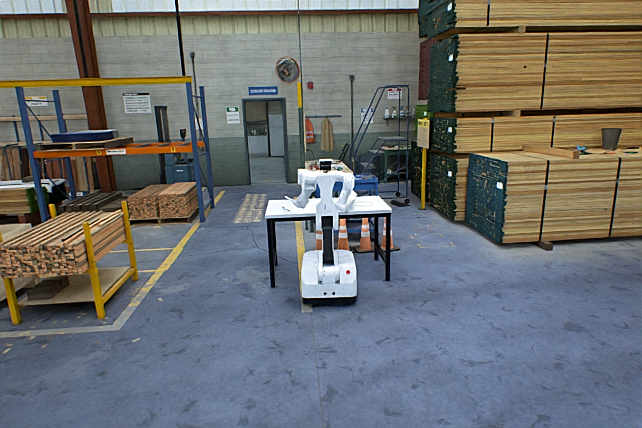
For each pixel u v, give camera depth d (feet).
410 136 35.346
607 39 19.943
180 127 33.585
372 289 14.246
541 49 19.803
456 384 9.257
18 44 31.171
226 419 8.406
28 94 32.046
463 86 19.894
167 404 8.890
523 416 8.243
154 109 33.091
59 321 12.644
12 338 11.737
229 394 9.151
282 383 9.470
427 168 25.169
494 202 17.943
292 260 17.227
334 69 33.533
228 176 34.844
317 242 17.884
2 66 31.430
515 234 17.587
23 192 22.479
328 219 13.457
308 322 12.160
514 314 12.260
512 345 10.687
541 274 15.065
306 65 33.279
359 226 19.755
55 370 10.194
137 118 33.142
